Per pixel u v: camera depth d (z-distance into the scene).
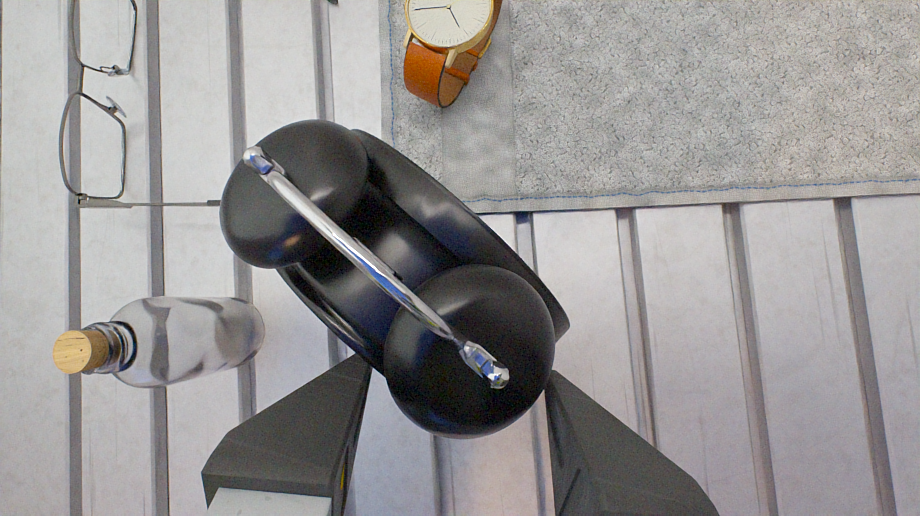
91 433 0.272
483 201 0.253
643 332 0.248
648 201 0.244
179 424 0.267
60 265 0.282
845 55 0.239
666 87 0.248
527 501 0.243
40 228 0.286
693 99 0.246
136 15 0.287
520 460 0.245
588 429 0.126
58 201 0.286
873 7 0.239
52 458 0.273
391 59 0.265
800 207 0.240
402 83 0.263
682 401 0.239
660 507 0.101
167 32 0.287
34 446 0.275
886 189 0.232
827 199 0.239
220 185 0.275
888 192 0.232
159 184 0.290
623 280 0.248
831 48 0.240
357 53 0.272
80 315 0.288
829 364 0.233
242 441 0.102
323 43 0.288
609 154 0.248
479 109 0.258
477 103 0.258
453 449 0.249
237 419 0.263
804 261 0.238
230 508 0.092
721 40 0.246
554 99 0.254
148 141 0.284
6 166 0.291
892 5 0.239
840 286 0.235
